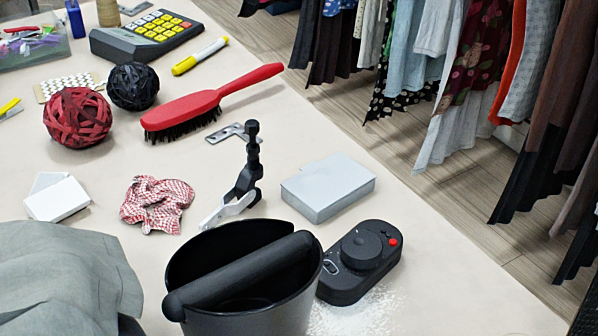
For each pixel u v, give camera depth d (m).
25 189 0.888
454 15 1.754
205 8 3.081
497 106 1.738
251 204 0.867
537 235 2.022
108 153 0.950
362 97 2.561
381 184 0.915
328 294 0.743
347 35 2.398
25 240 0.516
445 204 2.116
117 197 0.881
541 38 1.556
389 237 0.795
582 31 1.402
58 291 0.470
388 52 2.018
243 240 0.707
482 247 1.978
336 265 0.759
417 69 2.045
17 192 0.883
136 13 1.265
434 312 0.752
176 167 0.931
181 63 1.105
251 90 1.082
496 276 0.795
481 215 2.082
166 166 0.932
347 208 0.877
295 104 1.055
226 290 0.620
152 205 0.871
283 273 0.717
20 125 0.994
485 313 0.753
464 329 0.735
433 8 1.805
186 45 1.184
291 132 0.999
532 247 1.983
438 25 1.844
